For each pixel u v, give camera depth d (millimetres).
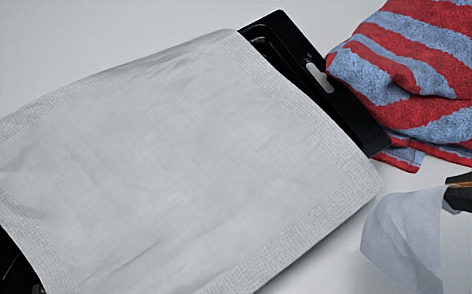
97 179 449
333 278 433
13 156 440
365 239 373
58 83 520
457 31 475
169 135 448
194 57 468
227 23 547
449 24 481
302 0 558
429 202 296
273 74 460
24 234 441
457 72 458
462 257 438
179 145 443
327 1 557
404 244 324
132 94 456
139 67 478
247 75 461
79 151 448
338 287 430
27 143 442
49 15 557
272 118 440
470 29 473
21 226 442
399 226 325
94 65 528
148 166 445
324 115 434
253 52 469
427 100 462
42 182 445
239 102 453
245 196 410
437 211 292
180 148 442
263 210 403
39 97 467
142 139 450
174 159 440
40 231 442
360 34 480
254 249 398
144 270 396
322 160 419
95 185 448
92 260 425
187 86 457
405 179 469
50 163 445
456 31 475
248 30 479
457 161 470
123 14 555
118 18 553
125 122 452
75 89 471
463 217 453
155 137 449
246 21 548
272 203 405
